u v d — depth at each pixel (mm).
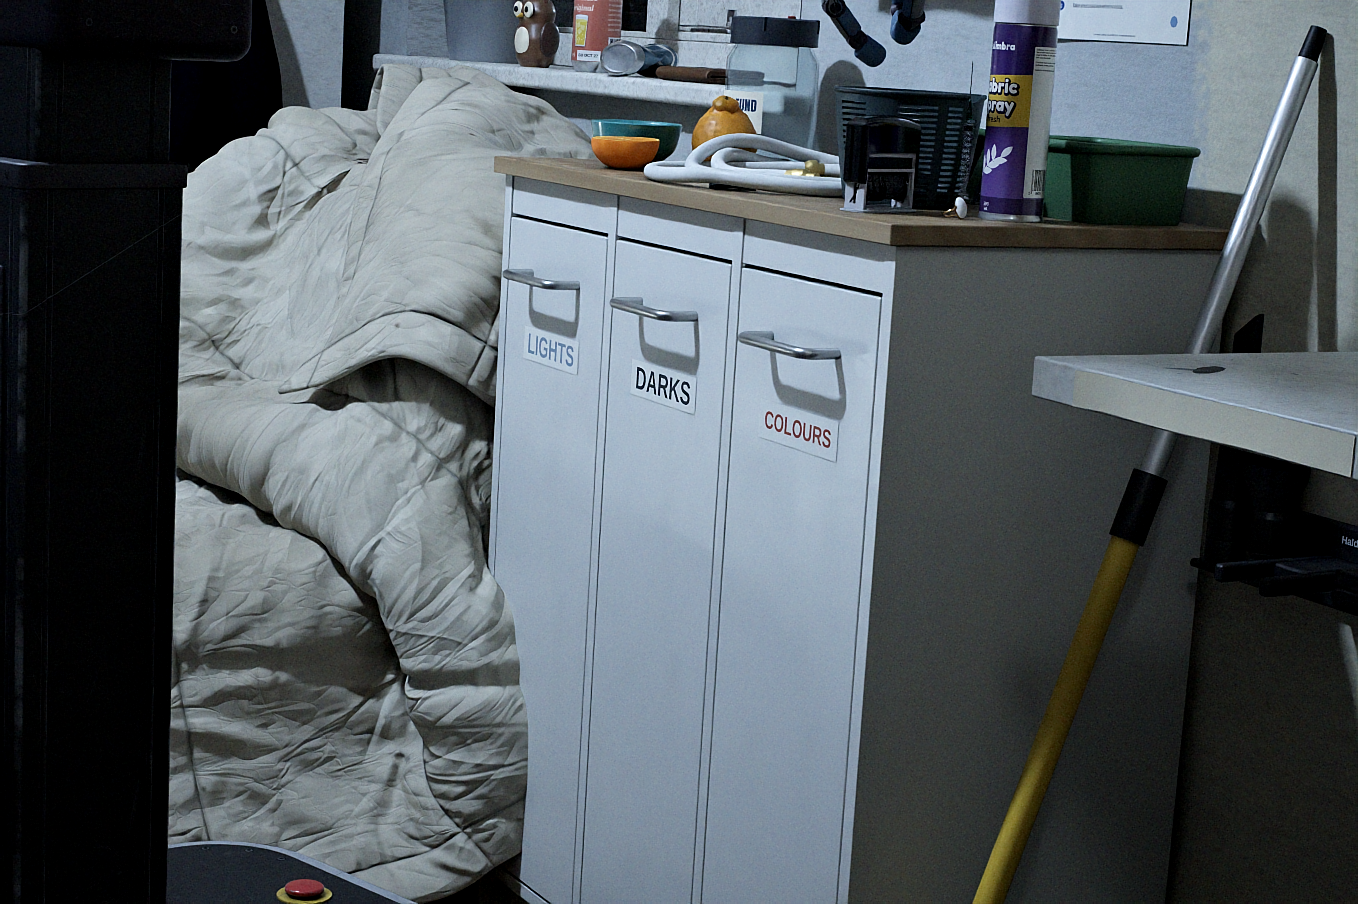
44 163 1468
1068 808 2176
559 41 3401
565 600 2531
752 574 2193
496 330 2695
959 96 2135
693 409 2278
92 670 1554
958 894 2131
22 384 1483
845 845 2072
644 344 2360
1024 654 2118
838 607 2069
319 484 2681
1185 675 2216
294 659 2647
